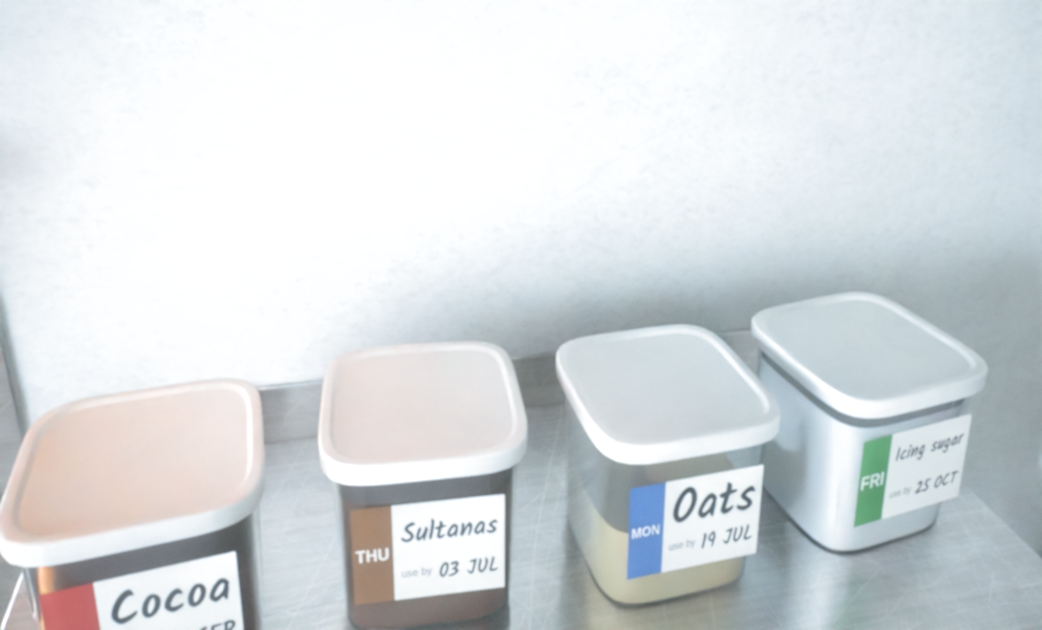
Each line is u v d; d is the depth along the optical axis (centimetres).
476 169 56.1
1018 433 76.8
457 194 56.4
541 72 55.0
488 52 53.8
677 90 57.8
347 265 56.1
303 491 54.5
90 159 50.2
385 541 42.6
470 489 43.4
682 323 64.3
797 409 51.1
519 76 54.8
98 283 52.7
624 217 60.1
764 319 54.0
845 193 64.0
